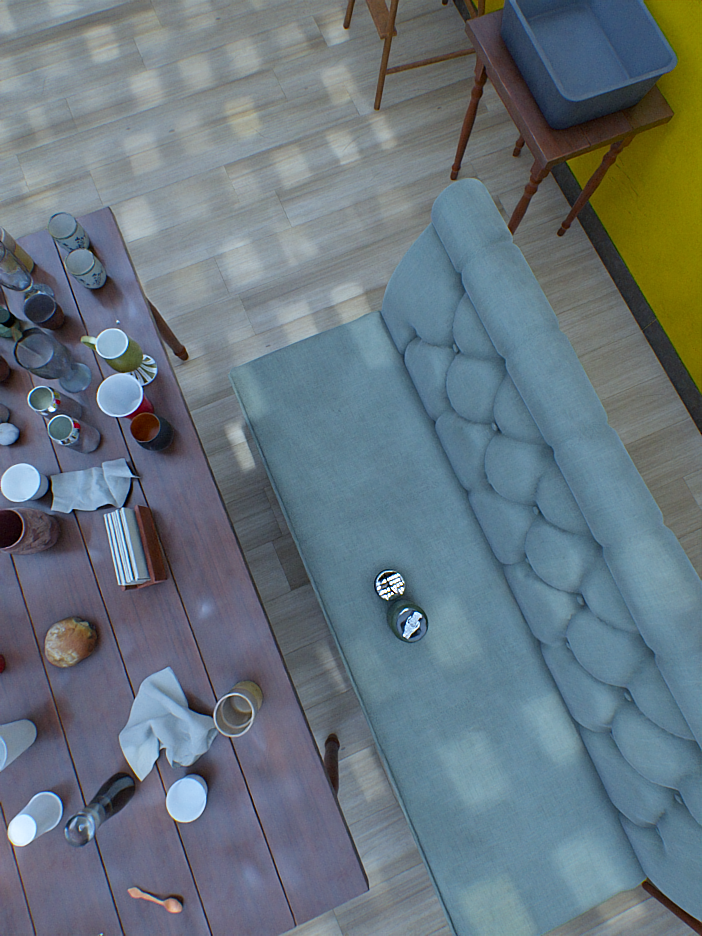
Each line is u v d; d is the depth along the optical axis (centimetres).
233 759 105.0
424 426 153.7
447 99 225.5
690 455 195.4
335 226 212.9
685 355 189.5
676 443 196.3
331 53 229.7
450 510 148.7
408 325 146.0
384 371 156.2
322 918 164.7
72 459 116.7
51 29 230.7
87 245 124.9
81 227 121.7
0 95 223.7
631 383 200.8
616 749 125.1
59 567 112.1
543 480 118.8
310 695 177.6
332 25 232.6
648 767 114.0
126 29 231.1
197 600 111.0
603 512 103.4
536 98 150.9
